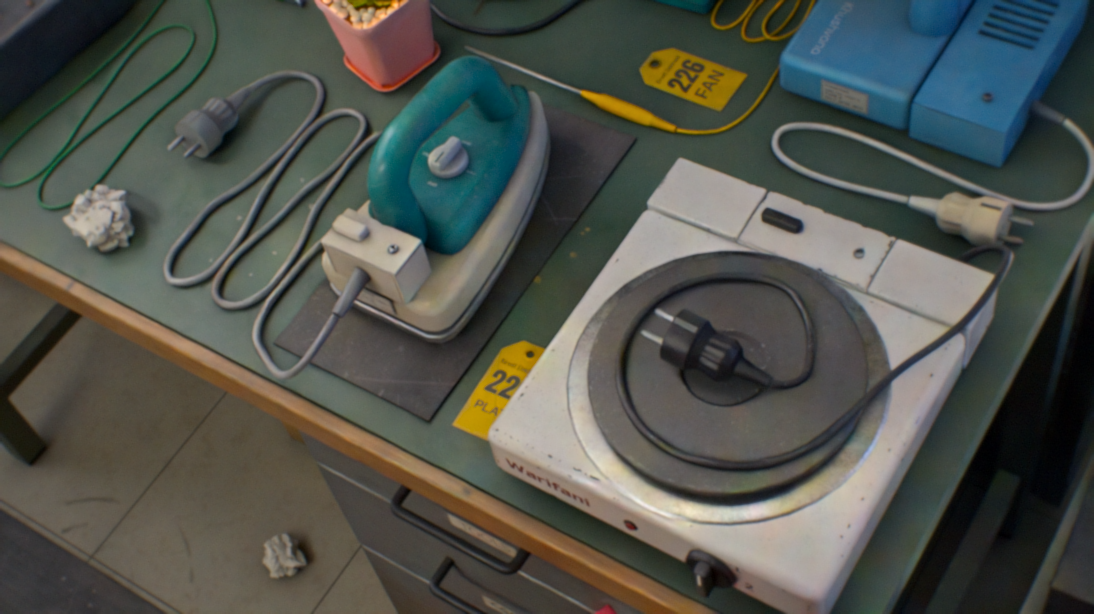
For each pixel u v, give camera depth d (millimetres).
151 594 1982
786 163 1153
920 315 990
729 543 910
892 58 1142
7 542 2060
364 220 1064
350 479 1345
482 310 1116
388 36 1223
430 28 1257
